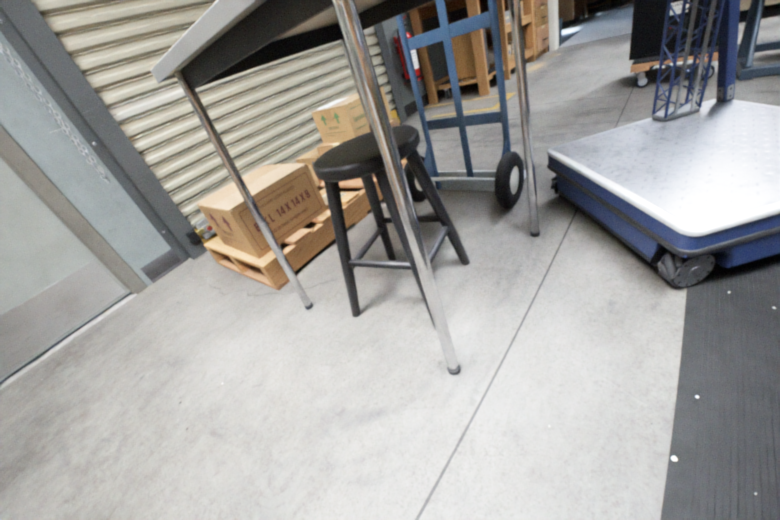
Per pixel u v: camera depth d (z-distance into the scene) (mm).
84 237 1388
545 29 3442
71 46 1210
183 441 758
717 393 497
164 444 767
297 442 670
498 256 961
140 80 1415
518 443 541
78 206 1361
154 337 1197
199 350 1041
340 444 639
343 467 599
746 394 481
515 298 808
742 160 679
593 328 671
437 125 1252
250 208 823
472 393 642
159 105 1486
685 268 634
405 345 798
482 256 984
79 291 1447
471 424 593
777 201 552
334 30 897
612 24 4097
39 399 1098
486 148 1705
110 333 1340
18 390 1196
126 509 652
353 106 1373
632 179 752
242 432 731
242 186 789
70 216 1338
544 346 675
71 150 1308
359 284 1064
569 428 533
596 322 680
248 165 1890
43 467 821
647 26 1623
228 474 654
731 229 563
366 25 859
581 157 921
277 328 1009
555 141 1512
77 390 1070
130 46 1360
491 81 3188
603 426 518
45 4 1129
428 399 662
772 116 785
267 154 1964
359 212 1434
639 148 861
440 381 687
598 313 696
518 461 519
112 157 1404
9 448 927
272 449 673
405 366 747
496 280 882
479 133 1945
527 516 456
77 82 1231
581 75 2373
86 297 1471
